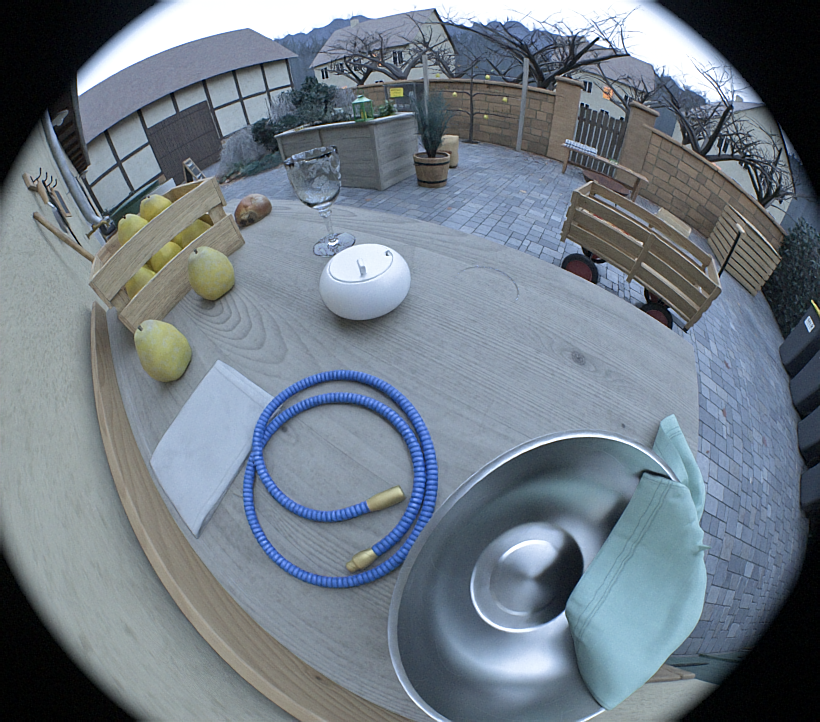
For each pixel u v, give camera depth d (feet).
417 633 0.367
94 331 1.023
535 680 0.282
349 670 0.409
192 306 1.234
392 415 0.796
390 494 0.664
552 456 0.514
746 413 2.788
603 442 0.455
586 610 0.346
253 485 0.723
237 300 1.197
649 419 0.732
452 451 0.759
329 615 0.513
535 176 8.697
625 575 0.368
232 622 0.404
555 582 0.514
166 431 0.812
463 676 0.316
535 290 1.086
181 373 0.943
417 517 0.666
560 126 8.989
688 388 0.767
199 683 0.166
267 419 0.787
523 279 1.126
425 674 0.280
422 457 0.731
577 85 6.305
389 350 0.959
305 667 0.390
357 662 0.427
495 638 0.433
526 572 0.546
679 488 0.346
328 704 0.272
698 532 0.271
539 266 1.177
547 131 9.757
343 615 0.515
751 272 4.536
